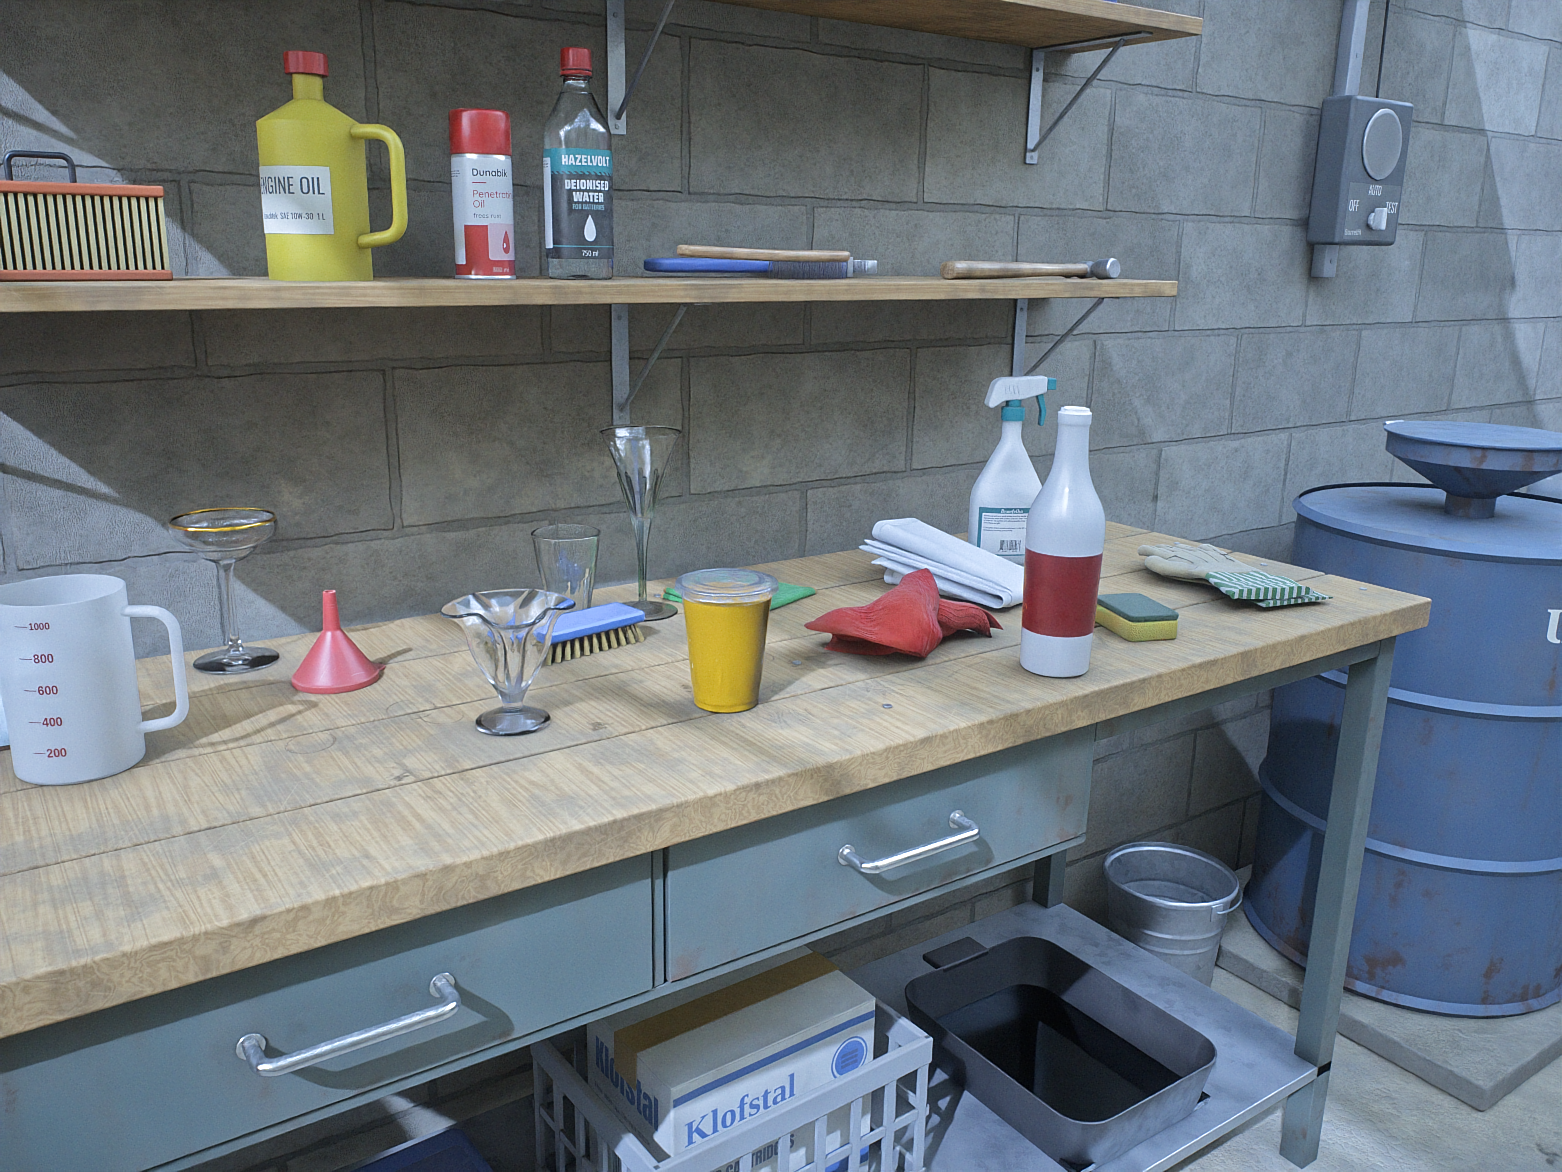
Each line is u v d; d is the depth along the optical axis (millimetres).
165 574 1354
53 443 1266
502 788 1035
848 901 1192
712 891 1093
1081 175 2002
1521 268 2859
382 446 1458
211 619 1392
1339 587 1704
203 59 1267
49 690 1001
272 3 1291
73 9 1195
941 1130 1688
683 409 1678
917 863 1235
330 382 1409
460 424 1506
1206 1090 1778
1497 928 2128
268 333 1360
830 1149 1537
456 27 1401
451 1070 986
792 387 1772
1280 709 2356
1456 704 2047
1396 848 2144
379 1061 943
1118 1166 1627
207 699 1221
